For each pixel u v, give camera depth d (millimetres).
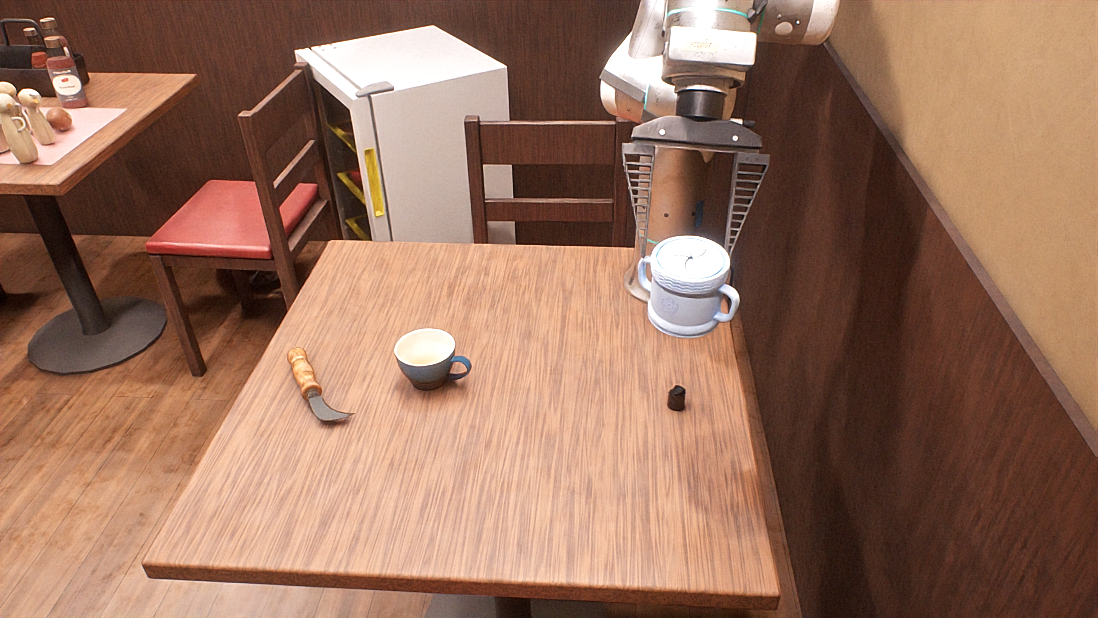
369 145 2102
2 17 2678
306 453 1148
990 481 929
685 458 1134
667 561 992
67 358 2503
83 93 2242
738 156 931
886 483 1267
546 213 2036
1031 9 900
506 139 1921
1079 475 756
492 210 2035
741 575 975
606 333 1376
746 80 2642
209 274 2927
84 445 2216
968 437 988
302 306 1449
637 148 934
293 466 1128
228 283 2877
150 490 2080
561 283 1504
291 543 1019
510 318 1414
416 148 2183
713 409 1217
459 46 2361
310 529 1037
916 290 1168
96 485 2095
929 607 1089
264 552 1008
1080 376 786
